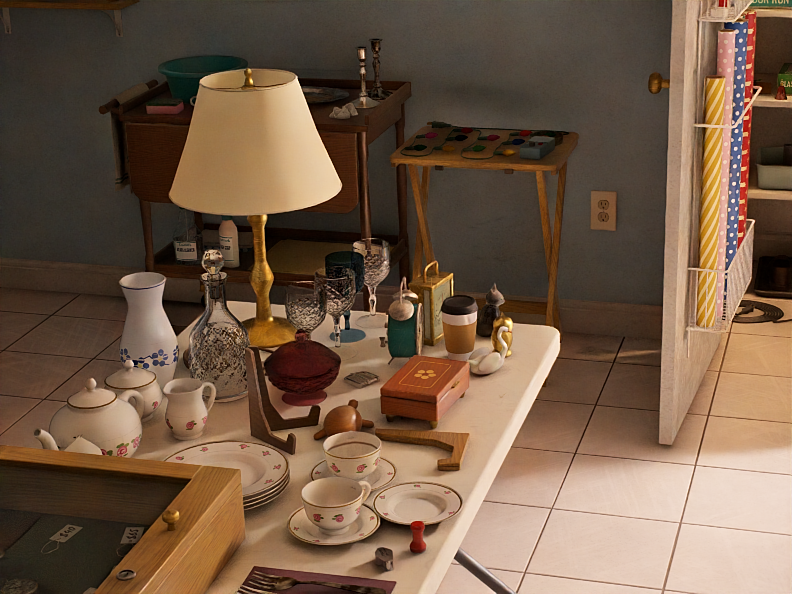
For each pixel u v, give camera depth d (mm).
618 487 3873
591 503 3799
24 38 5061
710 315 4056
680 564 3515
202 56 4764
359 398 2623
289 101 2698
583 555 3566
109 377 2552
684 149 3811
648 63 4502
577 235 4747
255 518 2239
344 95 4594
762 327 4838
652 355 4656
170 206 5120
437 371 2564
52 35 5027
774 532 3638
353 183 4342
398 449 2436
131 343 2617
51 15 5004
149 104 4496
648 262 4711
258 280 2850
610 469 3966
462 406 2579
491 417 2536
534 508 3784
